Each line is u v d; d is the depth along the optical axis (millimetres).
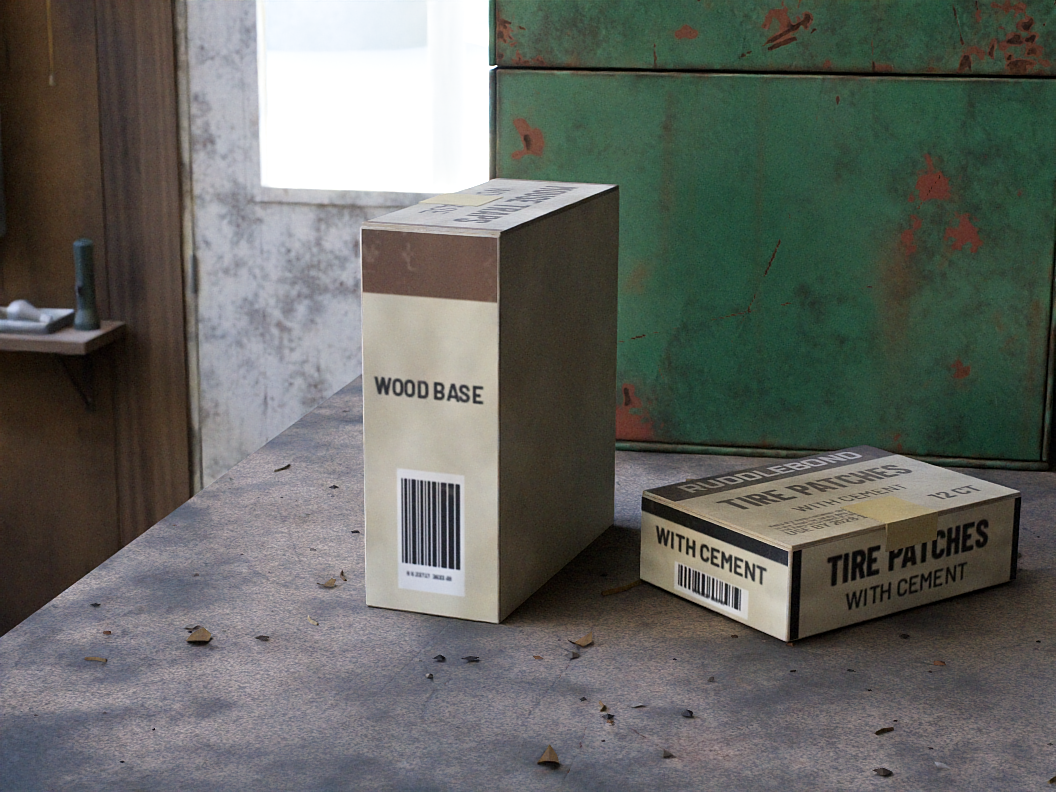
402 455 604
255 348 4539
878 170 756
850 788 494
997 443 772
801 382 780
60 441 4701
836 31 746
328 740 521
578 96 769
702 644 590
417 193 4360
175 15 4394
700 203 770
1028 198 749
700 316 781
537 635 597
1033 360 762
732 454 792
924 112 748
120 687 556
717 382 786
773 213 766
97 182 4527
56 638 593
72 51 4467
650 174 771
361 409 863
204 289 4534
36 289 4623
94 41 4450
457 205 627
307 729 528
